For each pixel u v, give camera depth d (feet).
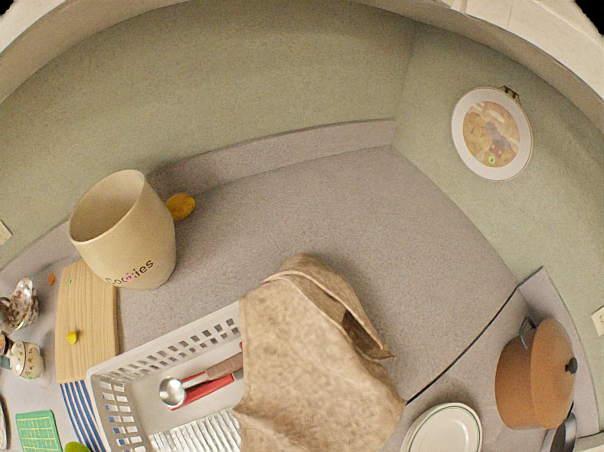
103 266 0.892
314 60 1.342
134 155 1.323
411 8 0.677
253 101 1.460
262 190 1.851
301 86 1.503
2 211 0.770
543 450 0.576
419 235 1.652
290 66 1.327
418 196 1.901
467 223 1.763
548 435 0.634
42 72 0.435
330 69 1.450
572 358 0.583
